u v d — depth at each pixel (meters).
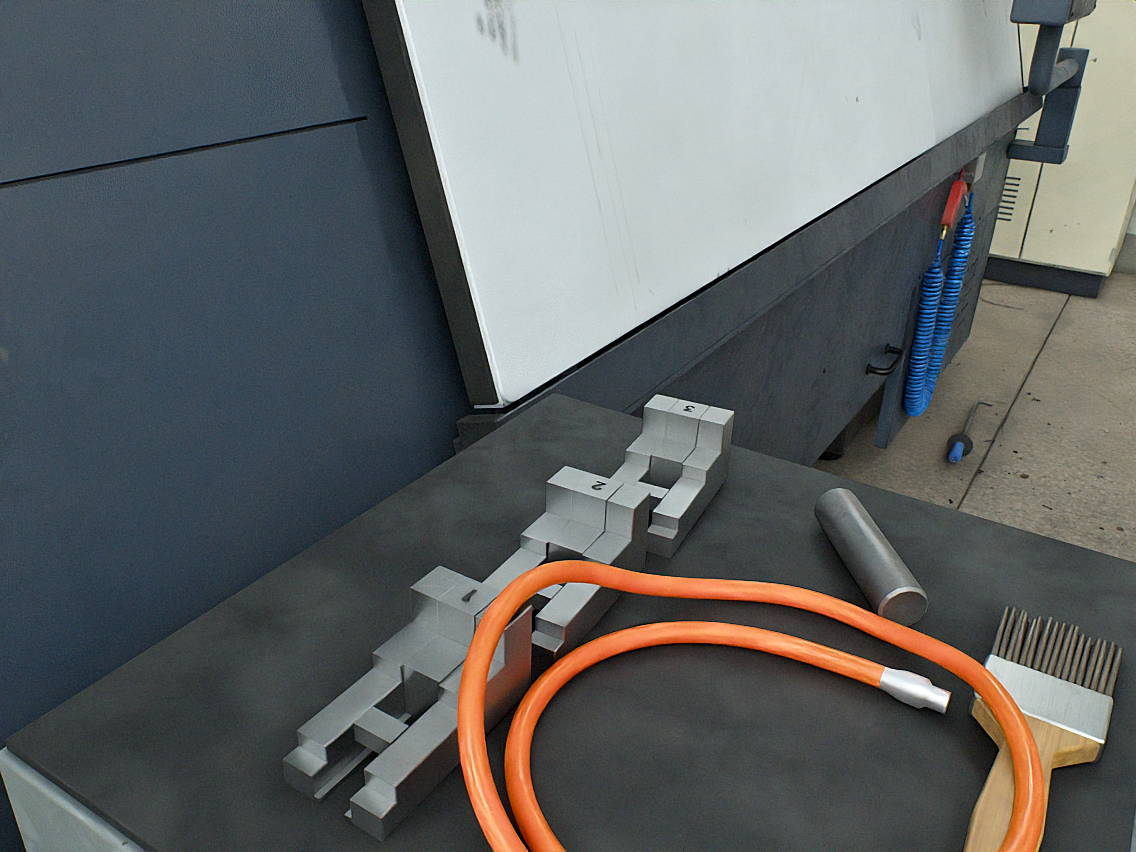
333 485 0.654
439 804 0.370
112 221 0.530
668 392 1.079
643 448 0.570
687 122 0.975
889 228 1.746
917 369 2.216
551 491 0.498
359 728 0.377
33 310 0.495
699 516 0.556
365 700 0.390
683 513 0.523
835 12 1.326
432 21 0.673
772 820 0.367
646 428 0.585
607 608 0.477
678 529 0.521
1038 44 2.098
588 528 0.492
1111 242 3.521
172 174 0.559
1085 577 0.513
